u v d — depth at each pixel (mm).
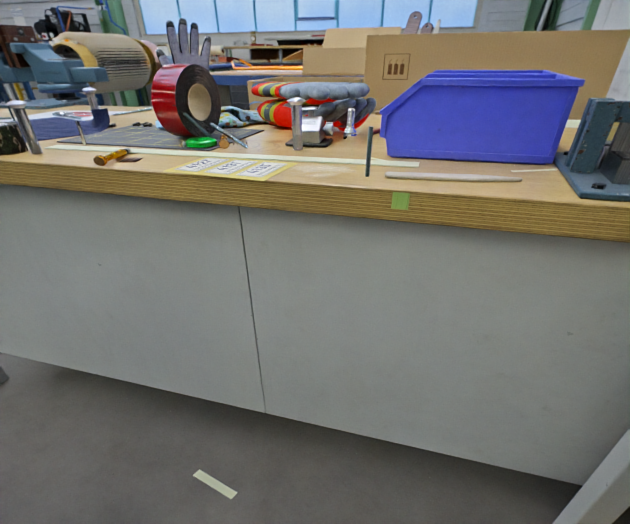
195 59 1030
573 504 642
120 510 912
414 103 573
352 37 1794
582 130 504
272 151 674
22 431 1106
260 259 661
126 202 670
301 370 799
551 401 664
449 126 578
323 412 861
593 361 596
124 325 879
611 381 607
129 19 5645
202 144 682
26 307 948
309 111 706
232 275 700
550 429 702
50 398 1211
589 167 500
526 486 953
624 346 567
